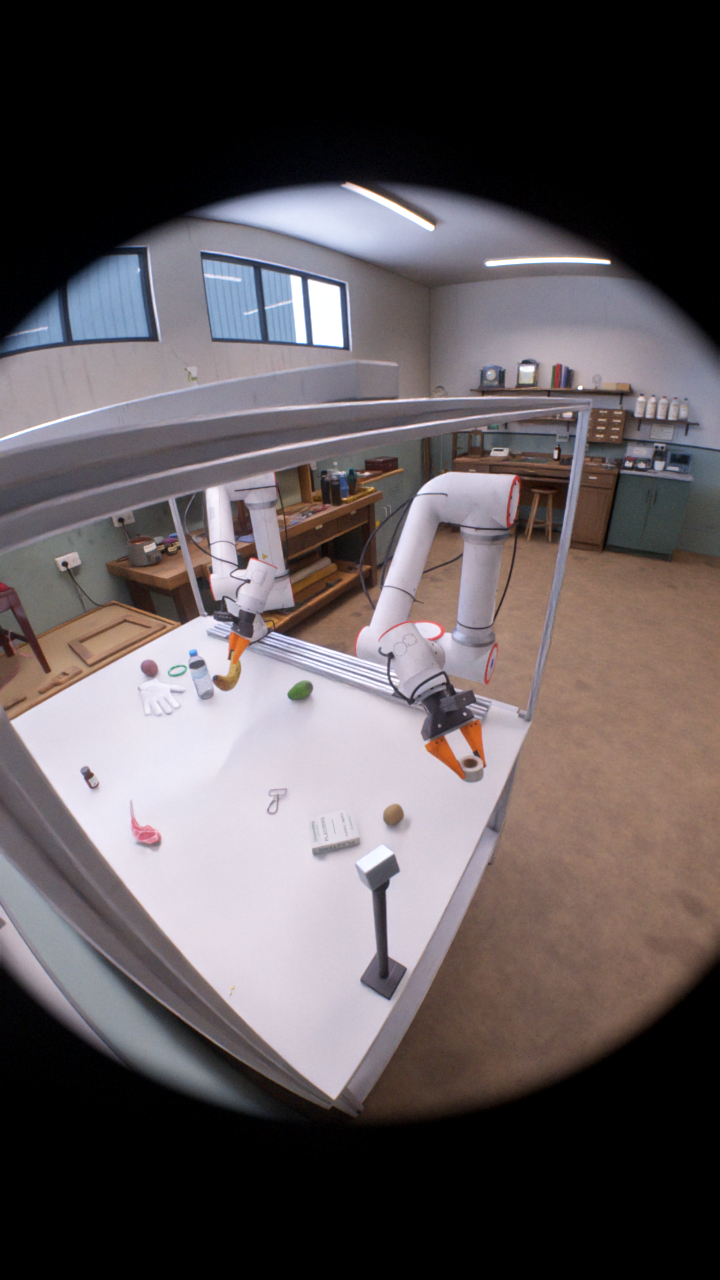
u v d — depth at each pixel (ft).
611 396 13.460
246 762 3.654
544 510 16.780
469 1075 3.237
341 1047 1.871
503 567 13.725
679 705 7.389
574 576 12.803
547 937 4.307
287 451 0.454
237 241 7.817
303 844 2.937
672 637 9.437
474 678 3.620
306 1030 1.947
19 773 0.297
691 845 5.001
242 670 4.923
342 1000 2.073
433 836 2.930
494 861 5.180
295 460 0.468
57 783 3.506
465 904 4.033
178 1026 3.002
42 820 0.322
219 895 2.626
